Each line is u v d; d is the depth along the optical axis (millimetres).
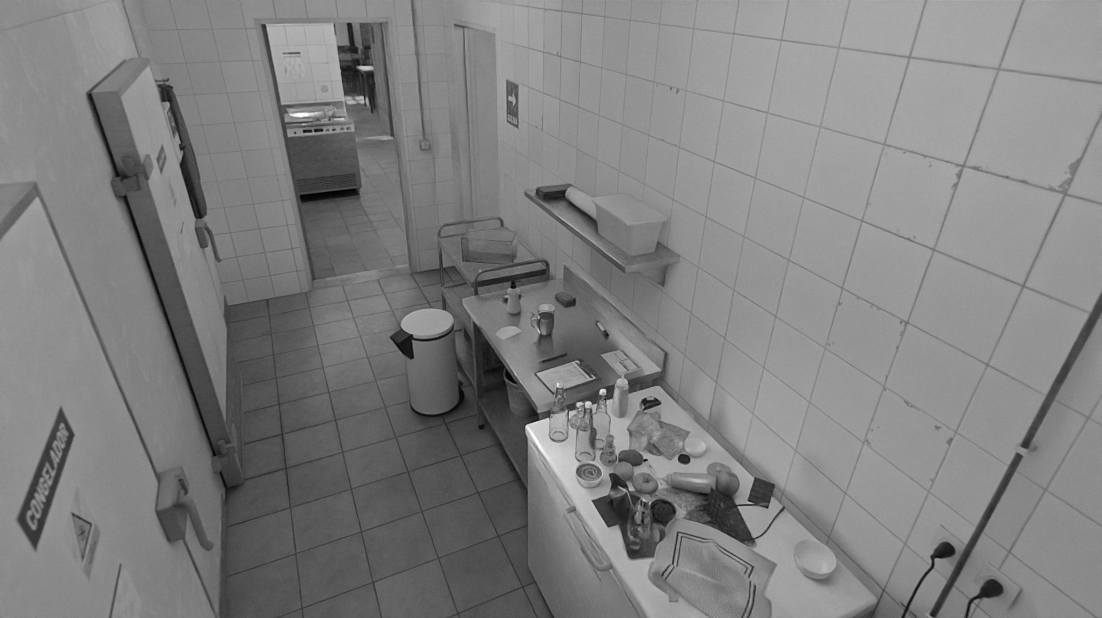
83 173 1886
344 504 3019
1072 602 1283
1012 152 1222
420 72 4607
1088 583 1248
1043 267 1211
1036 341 1249
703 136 2079
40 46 1738
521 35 3285
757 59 1790
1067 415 1223
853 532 1809
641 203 2411
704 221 2165
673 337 2498
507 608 2540
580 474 2021
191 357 2690
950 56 1294
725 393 2250
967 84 1274
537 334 2833
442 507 3013
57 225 1579
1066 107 1124
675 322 2462
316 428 3515
